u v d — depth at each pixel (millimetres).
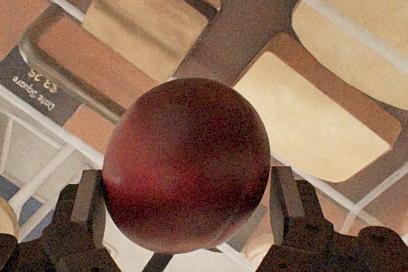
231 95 254
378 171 499
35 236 3151
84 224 235
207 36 490
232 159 241
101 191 262
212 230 248
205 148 237
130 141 243
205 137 238
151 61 485
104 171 254
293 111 469
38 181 2086
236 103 251
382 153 456
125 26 474
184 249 253
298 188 260
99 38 494
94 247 219
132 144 243
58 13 393
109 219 2755
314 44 424
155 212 241
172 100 245
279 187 252
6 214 2025
